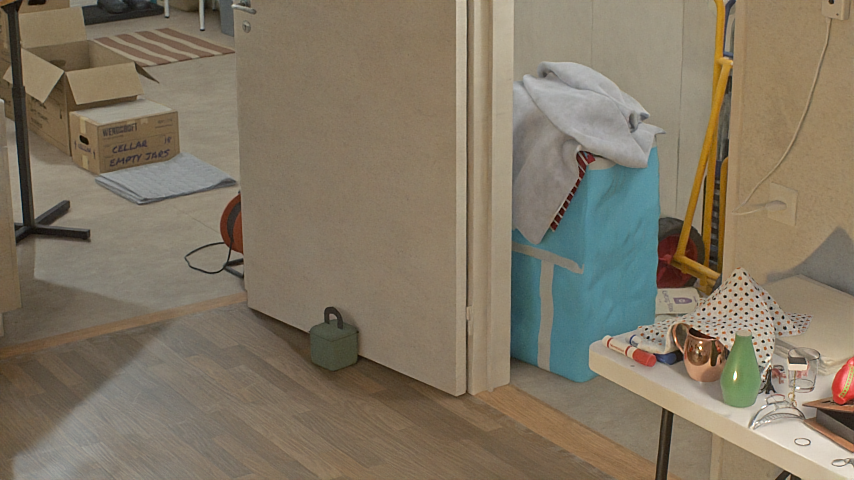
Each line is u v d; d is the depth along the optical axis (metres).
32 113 7.624
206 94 8.293
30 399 4.903
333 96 4.993
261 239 5.431
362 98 4.897
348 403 4.883
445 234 4.770
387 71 4.789
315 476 4.449
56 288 5.768
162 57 9.026
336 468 4.493
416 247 4.875
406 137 4.795
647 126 4.992
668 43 6.077
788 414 3.053
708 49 5.908
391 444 4.630
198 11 10.232
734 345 3.093
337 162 5.051
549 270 4.992
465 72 4.607
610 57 6.365
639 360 3.302
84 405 4.866
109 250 6.135
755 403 3.130
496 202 4.791
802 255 3.715
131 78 7.278
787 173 3.706
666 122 6.171
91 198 6.723
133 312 5.557
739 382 3.086
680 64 6.046
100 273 5.907
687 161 6.117
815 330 3.371
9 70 7.571
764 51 3.691
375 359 5.139
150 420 4.773
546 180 4.837
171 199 6.704
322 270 5.230
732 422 3.061
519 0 6.767
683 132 6.104
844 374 2.942
